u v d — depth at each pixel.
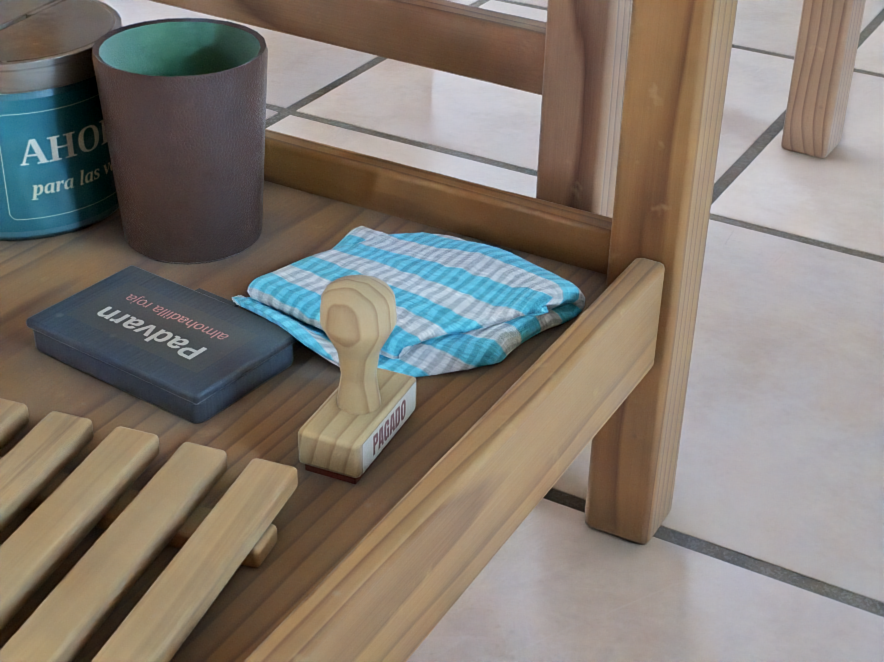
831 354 0.834
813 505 0.712
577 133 0.694
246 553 0.452
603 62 0.671
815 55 1.039
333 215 0.681
